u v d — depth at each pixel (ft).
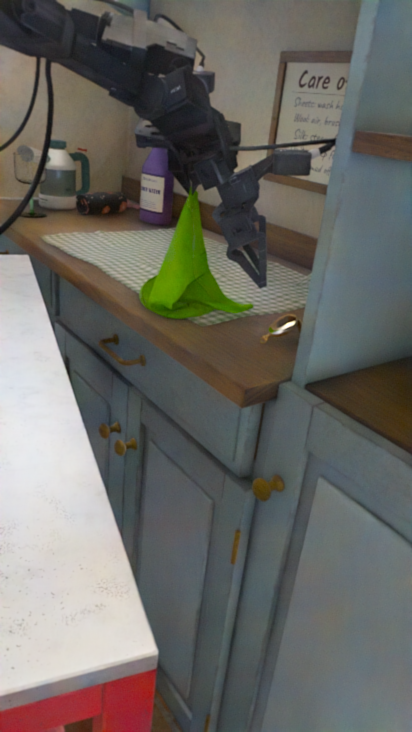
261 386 2.292
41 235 4.191
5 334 2.420
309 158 2.237
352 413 2.142
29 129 5.378
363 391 2.315
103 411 3.767
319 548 2.322
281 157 2.237
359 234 2.147
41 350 2.309
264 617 2.717
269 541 2.576
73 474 1.585
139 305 2.998
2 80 5.078
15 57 5.064
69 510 1.448
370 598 2.134
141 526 3.632
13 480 1.535
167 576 3.400
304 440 2.264
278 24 4.021
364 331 2.427
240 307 3.017
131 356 3.262
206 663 3.152
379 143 1.843
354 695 2.303
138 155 5.901
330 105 3.733
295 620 2.541
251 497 2.591
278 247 4.262
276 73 4.118
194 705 3.373
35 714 1.061
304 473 2.347
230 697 3.128
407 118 2.042
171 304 2.827
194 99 1.979
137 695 1.138
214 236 4.769
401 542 1.964
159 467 3.237
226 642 3.002
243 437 2.513
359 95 1.867
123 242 4.232
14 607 1.163
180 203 5.230
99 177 5.977
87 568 1.278
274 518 2.516
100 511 1.456
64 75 5.365
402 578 1.989
